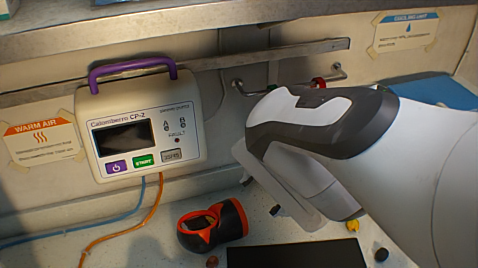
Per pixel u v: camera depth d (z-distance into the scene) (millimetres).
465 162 161
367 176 223
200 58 746
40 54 351
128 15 361
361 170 227
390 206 206
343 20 807
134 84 641
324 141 253
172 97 632
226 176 944
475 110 778
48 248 804
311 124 285
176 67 646
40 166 759
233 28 732
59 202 831
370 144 224
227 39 742
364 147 225
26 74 638
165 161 677
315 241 831
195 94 644
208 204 928
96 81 609
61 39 350
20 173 751
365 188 226
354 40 850
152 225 871
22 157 730
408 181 195
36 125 701
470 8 916
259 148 399
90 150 623
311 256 798
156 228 865
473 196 148
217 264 783
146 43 688
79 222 869
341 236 846
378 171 216
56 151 751
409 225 192
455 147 175
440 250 167
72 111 714
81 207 844
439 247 168
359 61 892
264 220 887
